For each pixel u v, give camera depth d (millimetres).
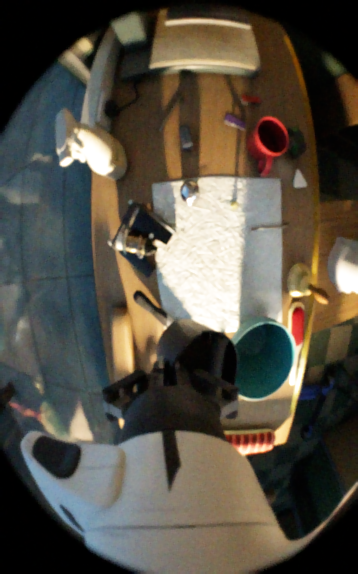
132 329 595
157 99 453
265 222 534
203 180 509
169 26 318
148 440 77
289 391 655
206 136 483
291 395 660
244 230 539
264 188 513
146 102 454
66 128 220
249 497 55
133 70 391
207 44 346
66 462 61
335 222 679
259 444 635
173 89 447
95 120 380
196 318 589
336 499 1021
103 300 575
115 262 553
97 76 342
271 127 429
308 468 1849
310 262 558
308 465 1841
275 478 2075
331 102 762
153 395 126
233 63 365
